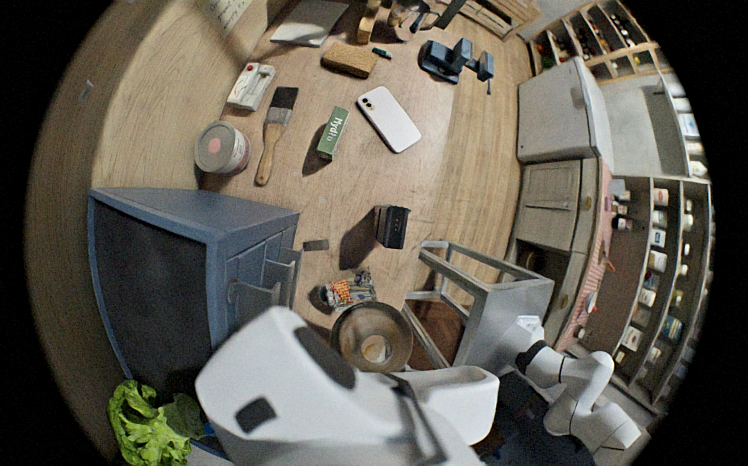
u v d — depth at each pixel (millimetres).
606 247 728
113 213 81
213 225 117
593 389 151
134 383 80
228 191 359
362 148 391
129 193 107
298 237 400
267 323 59
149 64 79
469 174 1371
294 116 357
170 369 114
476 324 480
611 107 571
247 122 340
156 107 139
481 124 1323
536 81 1030
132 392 69
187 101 202
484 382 94
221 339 115
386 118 375
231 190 360
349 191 402
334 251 416
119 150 100
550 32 791
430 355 715
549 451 856
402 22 286
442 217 1388
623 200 603
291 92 333
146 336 105
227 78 277
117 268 89
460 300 1537
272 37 292
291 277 238
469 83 1249
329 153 328
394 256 439
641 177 372
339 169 391
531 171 1305
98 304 73
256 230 171
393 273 445
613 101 520
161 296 105
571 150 825
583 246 770
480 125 1323
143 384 99
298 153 373
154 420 60
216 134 272
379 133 391
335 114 317
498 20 960
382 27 338
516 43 1226
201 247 108
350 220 411
